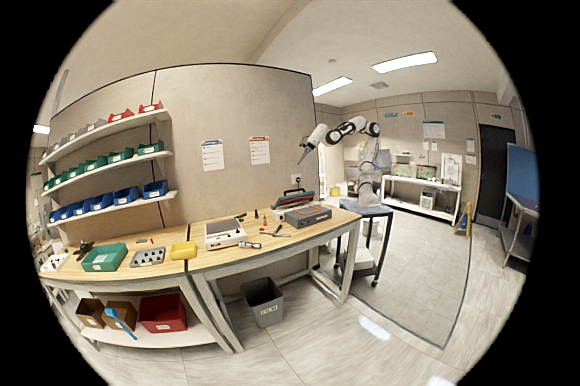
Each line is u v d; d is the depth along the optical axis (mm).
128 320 504
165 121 856
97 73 574
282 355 758
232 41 1338
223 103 1027
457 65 755
